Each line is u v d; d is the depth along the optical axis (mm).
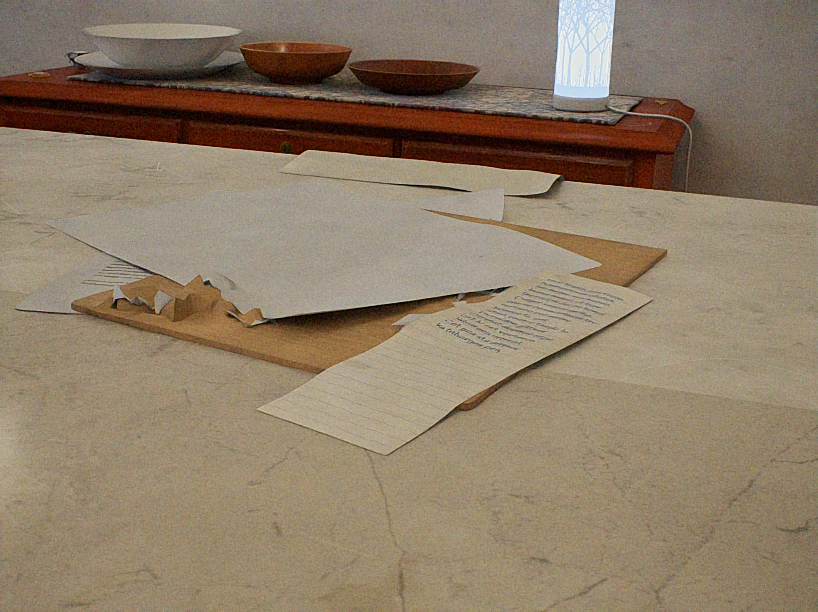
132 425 396
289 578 304
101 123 1953
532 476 368
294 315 481
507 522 338
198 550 316
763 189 2081
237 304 518
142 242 632
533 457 382
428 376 441
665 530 336
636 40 2072
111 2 2399
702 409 427
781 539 333
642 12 2052
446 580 306
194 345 476
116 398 418
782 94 2018
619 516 344
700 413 424
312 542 323
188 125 1909
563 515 343
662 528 338
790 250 669
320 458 376
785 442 401
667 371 468
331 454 379
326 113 1805
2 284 552
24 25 2487
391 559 316
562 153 1711
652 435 403
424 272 583
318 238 644
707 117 2074
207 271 572
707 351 493
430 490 356
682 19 2034
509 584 305
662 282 595
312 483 358
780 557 323
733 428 411
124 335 485
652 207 770
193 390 428
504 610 293
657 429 408
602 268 605
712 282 598
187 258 596
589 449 390
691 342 504
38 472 359
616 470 375
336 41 2262
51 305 518
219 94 1902
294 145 1846
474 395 425
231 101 1865
